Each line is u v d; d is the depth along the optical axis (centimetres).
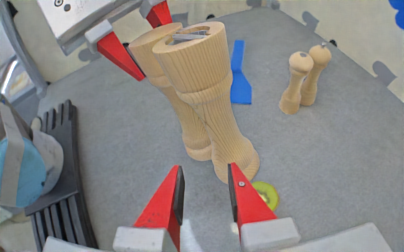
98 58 55.1
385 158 39.0
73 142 34.5
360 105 48.4
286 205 32.7
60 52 44.5
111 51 13.6
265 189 30.6
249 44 61.7
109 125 40.2
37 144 22.9
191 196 32.7
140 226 7.0
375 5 46.1
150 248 5.8
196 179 34.8
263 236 6.9
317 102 48.2
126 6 14.4
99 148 36.3
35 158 14.3
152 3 15.2
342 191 34.4
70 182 26.4
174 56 10.1
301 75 36.8
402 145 41.2
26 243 62.2
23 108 53.2
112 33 13.5
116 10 13.9
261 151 39.2
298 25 72.0
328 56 37.1
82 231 22.2
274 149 39.7
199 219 30.3
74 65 50.4
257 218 8.1
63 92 45.4
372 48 53.0
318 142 41.1
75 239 21.0
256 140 40.7
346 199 33.4
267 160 38.1
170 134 40.2
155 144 38.5
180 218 9.1
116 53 14.0
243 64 55.4
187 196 32.6
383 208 31.9
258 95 48.5
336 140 41.6
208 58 10.9
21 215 75.0
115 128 39.9
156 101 45.5
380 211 31.6
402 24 41.9
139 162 35.6
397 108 48.7
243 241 6.8
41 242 17.5
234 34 65.1
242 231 7.2
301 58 35.1
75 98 44.3
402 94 49.9
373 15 48.1
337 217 31.3
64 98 44.0
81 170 32.5
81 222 23.4
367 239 5.7
